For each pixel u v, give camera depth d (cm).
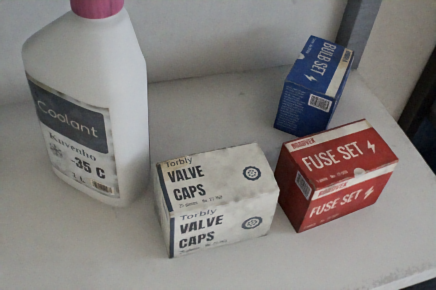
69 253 42.2
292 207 45.4
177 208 37.7
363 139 44.8
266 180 40.5
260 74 61.8
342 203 45.2
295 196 44.2
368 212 48.3
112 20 32.1
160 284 41.1
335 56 53.5
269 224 43.8
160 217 43.4
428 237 46.8
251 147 42.8
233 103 57.6
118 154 39.7
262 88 59.9
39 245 42.4
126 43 33.6
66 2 47.3
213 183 39.8
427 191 50.9
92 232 43.9
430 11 67.9
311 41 55.0
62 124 39.3
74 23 31.9
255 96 58.8
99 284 40.5
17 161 48.7
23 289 39.5
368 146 44.3
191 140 52.9
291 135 54.8
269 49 60.9
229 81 60.3
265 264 43.3
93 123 37.0
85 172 43.0
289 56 62.9
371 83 76.5
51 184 47.1
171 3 51.3
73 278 40.6
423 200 50.0
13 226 43.5
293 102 51.4
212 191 39.2
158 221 45.0
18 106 54.1
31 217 44.3
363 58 71.3
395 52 72.5
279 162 45.3
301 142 43.8
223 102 57.5
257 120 55.9
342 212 46.8
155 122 54.3
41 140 50.9
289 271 43.0
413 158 54.1
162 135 53.0
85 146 39.9
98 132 37.7
